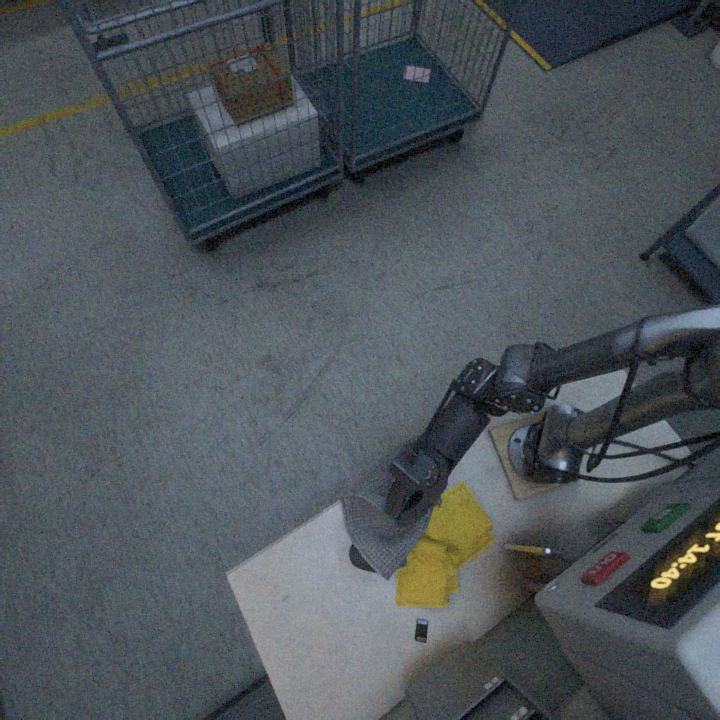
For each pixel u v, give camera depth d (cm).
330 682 63.4
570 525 73.7
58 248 196.5
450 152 232.5
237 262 198.8
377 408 175.9
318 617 66.5
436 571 68.1
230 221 184.4
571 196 225.2
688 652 23.0
